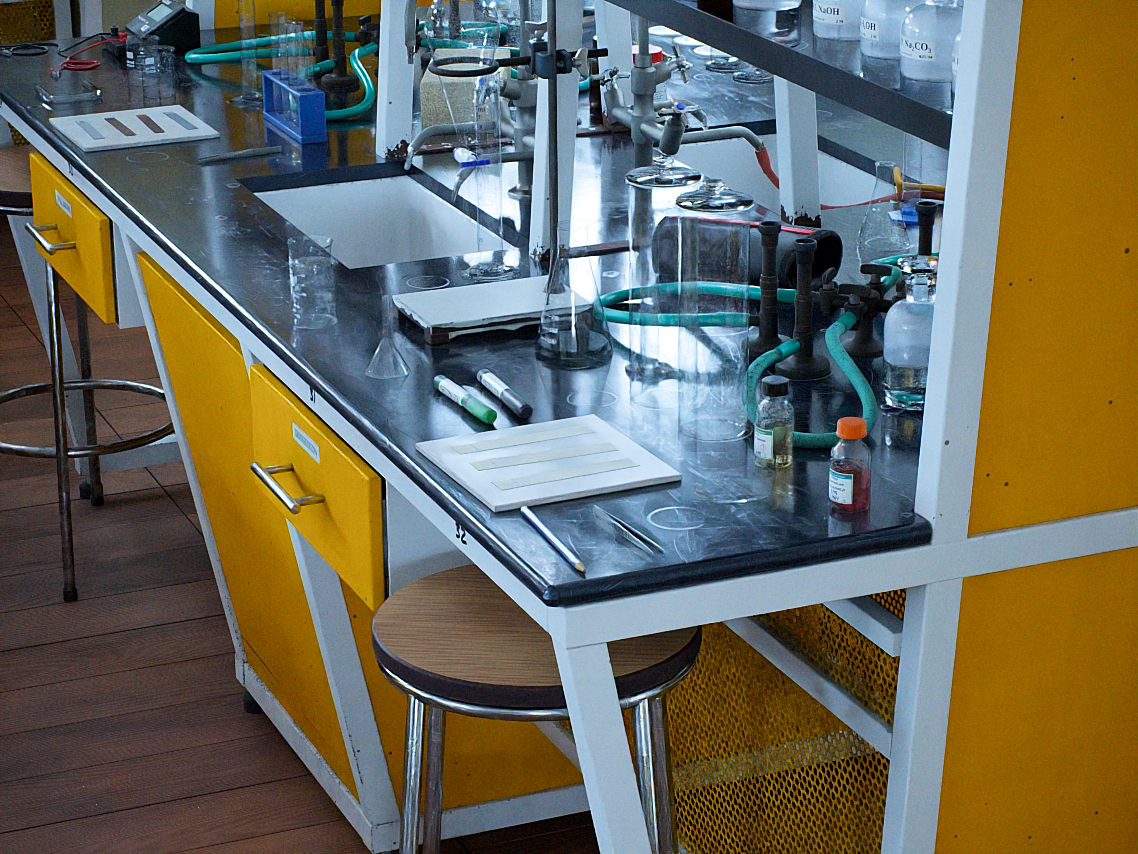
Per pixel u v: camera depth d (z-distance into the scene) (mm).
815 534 2715
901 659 2815
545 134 3537
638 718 2813
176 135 4189
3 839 3900
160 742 4177
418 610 2938
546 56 3275
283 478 3354
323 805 3985
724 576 2666
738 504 2791
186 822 3941
